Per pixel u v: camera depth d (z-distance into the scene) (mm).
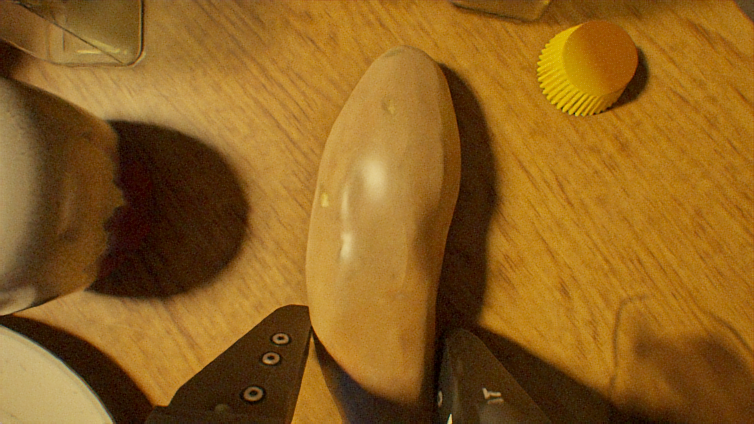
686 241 221
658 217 221
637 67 223
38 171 148
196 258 224
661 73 223
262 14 225
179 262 224
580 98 210
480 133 223
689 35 223
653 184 222
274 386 152
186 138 225
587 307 221
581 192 222
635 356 220
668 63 223
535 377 221
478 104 223
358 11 225
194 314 223
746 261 221
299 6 225
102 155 174
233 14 226
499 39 224
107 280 224
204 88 225
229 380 151
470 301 222
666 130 222
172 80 225
